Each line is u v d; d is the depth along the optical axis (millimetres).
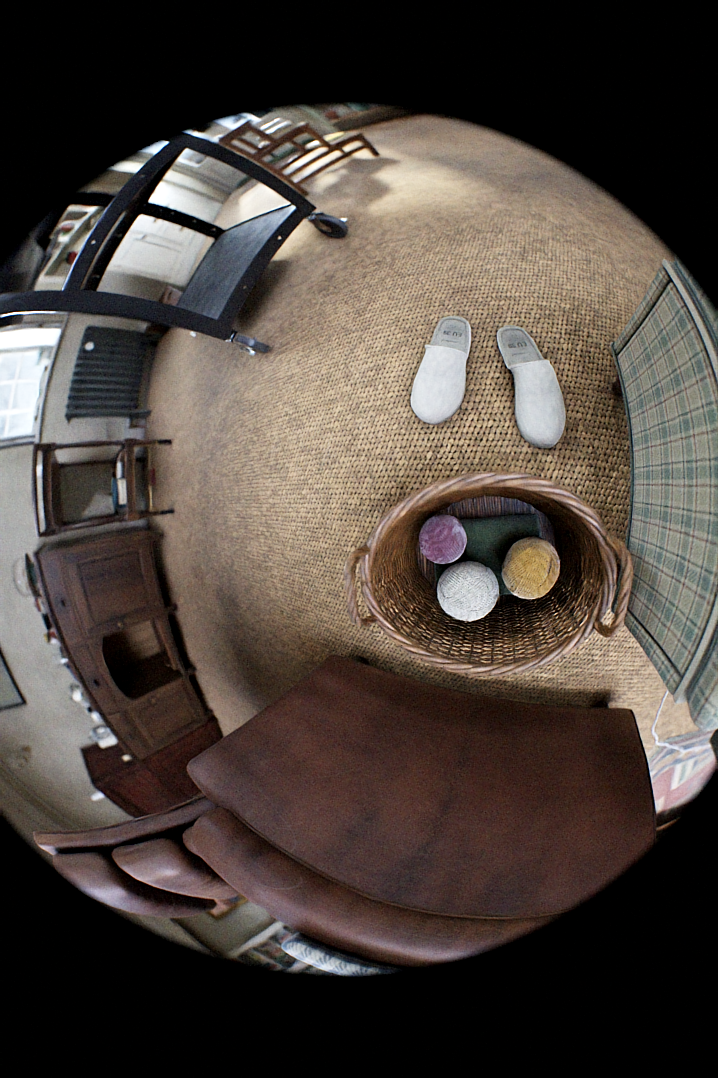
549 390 273
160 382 1198
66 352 667
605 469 282
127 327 1003
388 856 132
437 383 380
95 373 893
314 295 521
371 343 480
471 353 375
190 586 1232
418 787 240
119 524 1389
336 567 651
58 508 794
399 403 484
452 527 345
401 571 464
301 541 701
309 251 482
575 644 211
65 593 782
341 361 531
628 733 155
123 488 971
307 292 530
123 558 1113
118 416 1184
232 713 1394
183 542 1180
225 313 474
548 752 226
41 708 610
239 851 119
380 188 254
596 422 272
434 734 344
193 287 572
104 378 945
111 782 692
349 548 619
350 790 247
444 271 331
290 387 629
